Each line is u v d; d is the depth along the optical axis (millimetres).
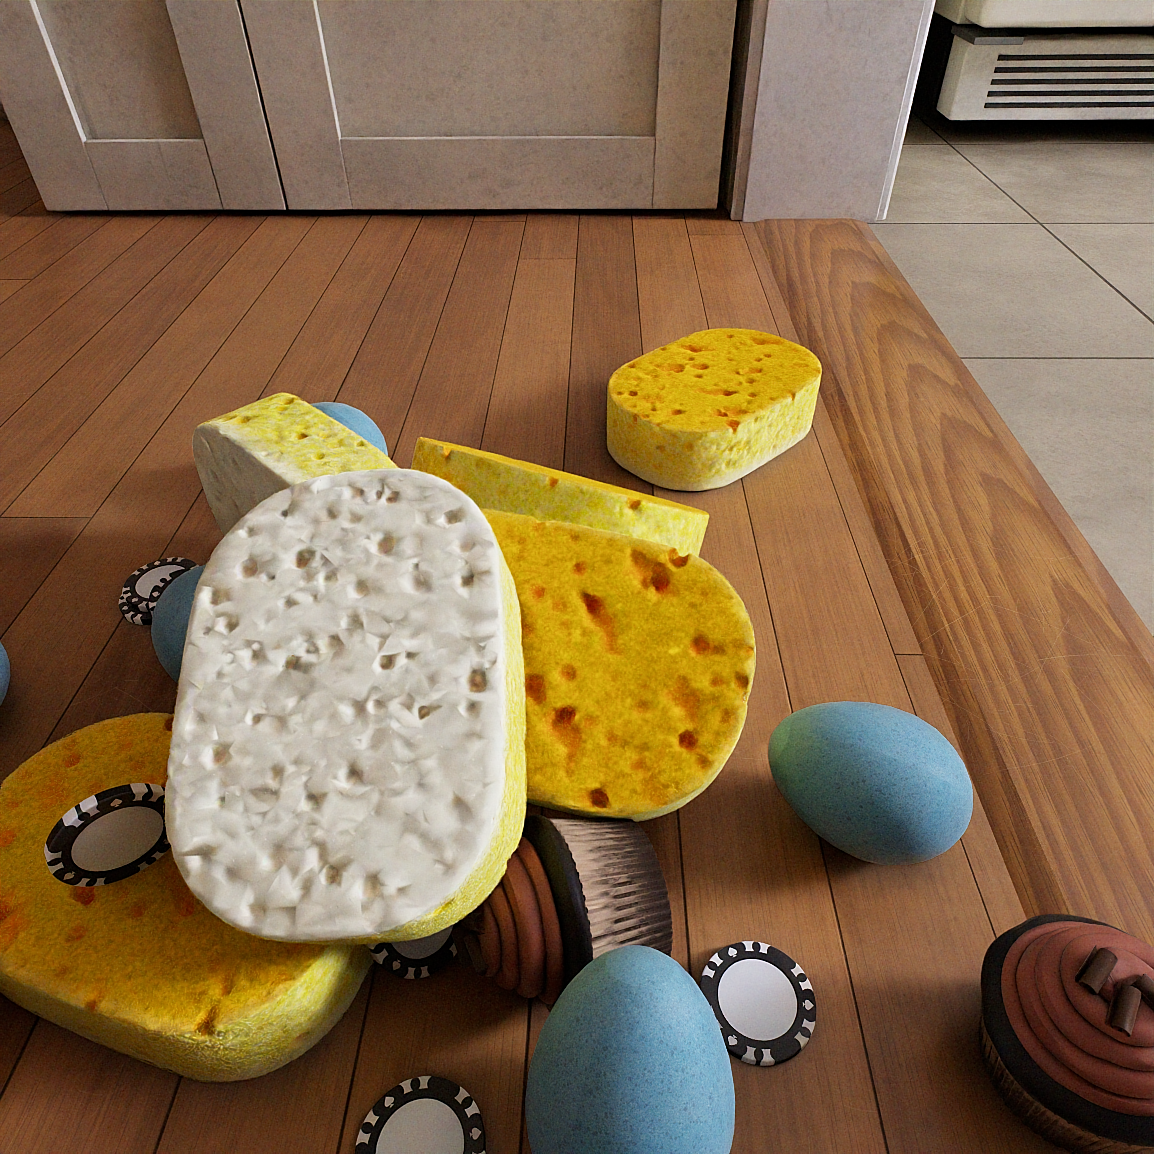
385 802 237
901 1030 282
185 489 524
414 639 258
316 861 233
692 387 526
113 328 700
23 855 286
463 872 227
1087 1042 230
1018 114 1062
